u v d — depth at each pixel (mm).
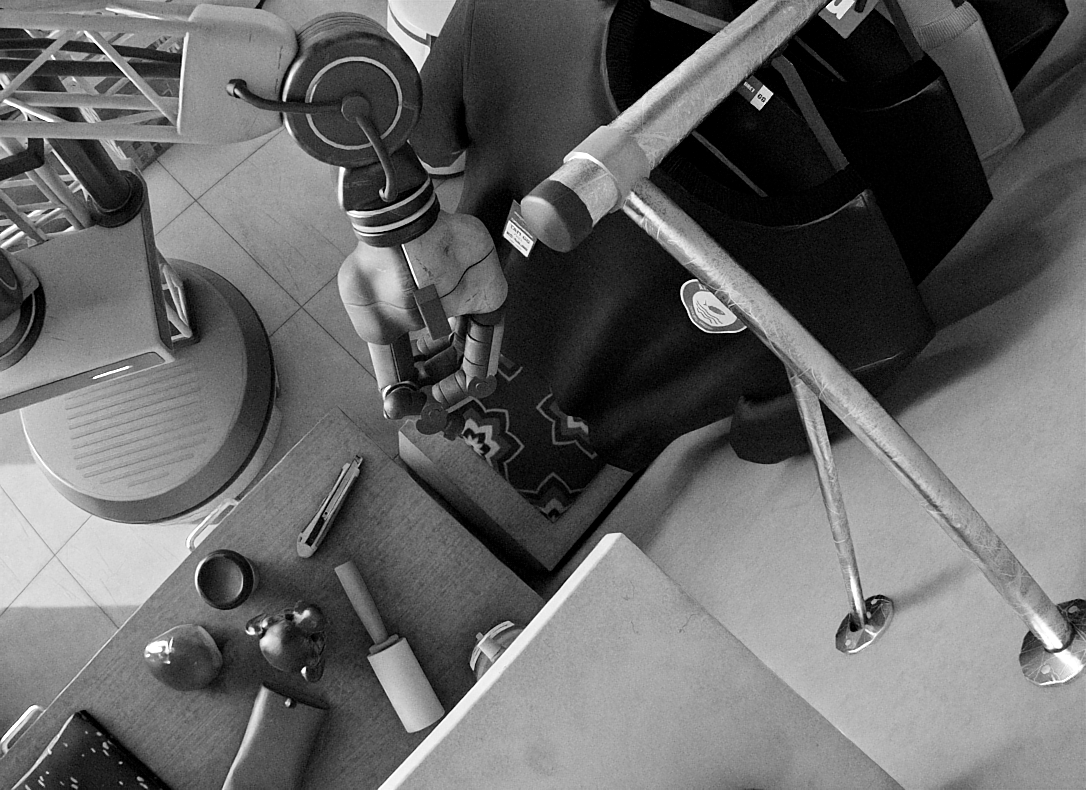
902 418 584
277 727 739
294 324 1747
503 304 483
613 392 959
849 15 400
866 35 517
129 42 1275
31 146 674
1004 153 570
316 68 342
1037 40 669
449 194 1913
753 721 240
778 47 293
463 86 611
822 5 307
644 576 247
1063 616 249
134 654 750
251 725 738
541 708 229
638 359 826
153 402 1348
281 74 341
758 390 664
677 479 1133
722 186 474
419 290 440
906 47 472
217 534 806
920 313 457
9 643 1416
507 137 649
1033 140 759
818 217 447
